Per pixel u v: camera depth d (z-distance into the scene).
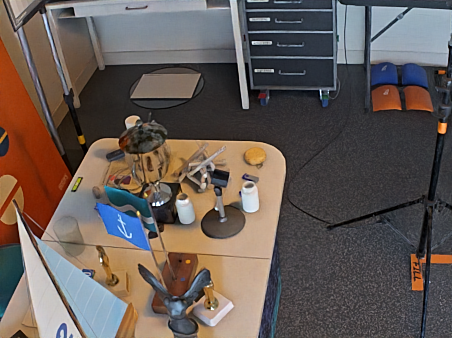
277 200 1.674
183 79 3.699
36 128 2.780
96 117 3.510
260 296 1.417
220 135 3.217
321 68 3.139
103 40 3.898
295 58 3.129
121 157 1.914
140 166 1.516
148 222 1.360
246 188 1.647
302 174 2.891
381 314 2.194
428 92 3.311
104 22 3.799
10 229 2.512
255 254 1.526
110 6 3.118
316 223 2.622
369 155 2.942
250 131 3.214
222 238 1.579
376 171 2.842
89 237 1.643
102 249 1.408
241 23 3.628
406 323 2.142
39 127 2.805
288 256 2.492
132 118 1.798
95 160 1.921
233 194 1.715
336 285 2.338
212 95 3.541
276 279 2.099
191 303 1.141
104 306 1.124
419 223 2.538
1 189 2.477
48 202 2.828
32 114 2.754
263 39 3.088
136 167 1.522
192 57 3.853
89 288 1.051
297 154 3.015
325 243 2.523
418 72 3.397
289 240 2.563
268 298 1.898
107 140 2.001
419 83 3.342
